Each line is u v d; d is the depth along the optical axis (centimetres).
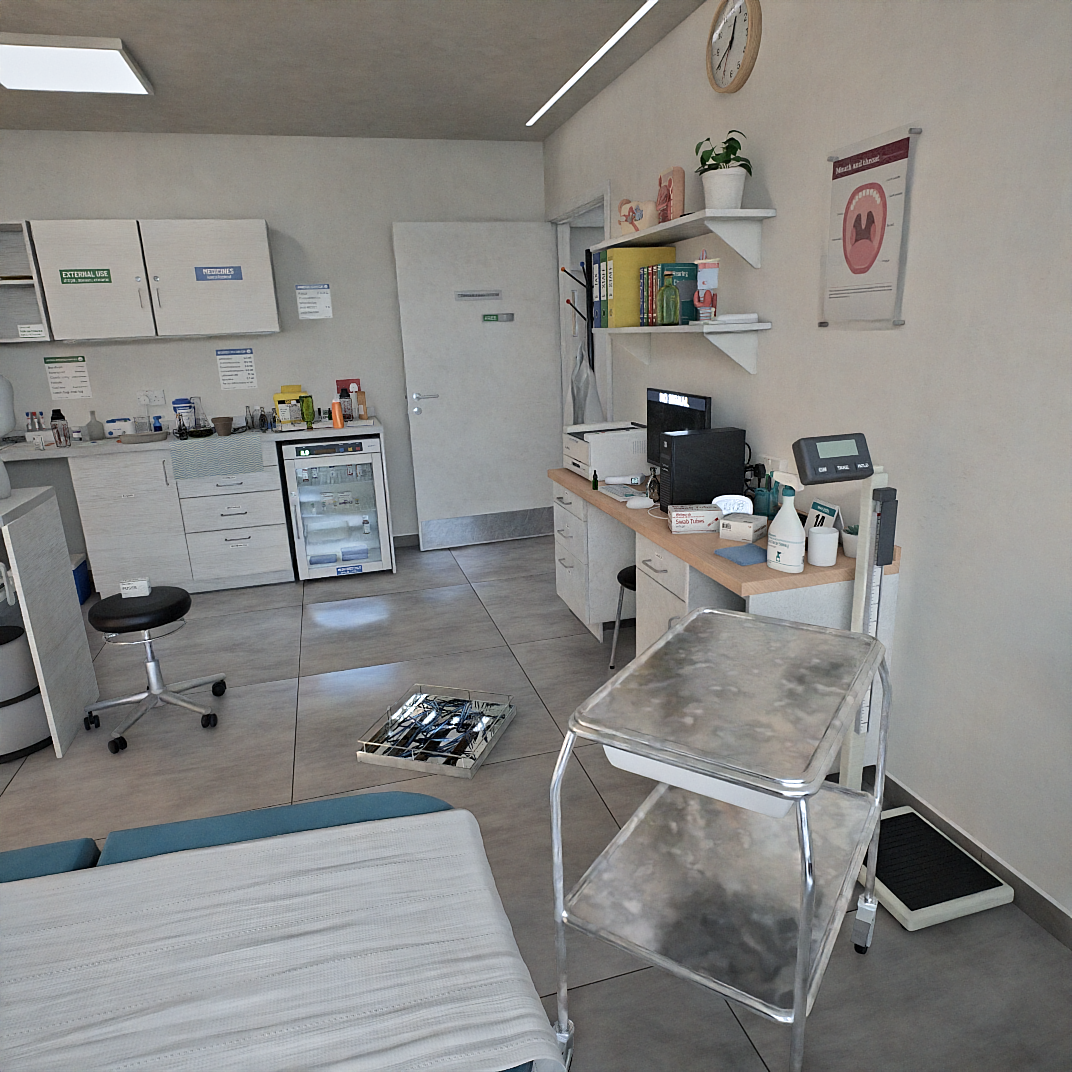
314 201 446.4
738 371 280.9
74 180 411.7
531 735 269.8
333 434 424.8
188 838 125.3
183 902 109.9
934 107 182.0
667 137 314.0
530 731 272.5
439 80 349.0
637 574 273.9
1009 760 182.1
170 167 422.4
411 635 362.9
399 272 451.9
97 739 279.5
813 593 204.7
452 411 482.4
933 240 186.7
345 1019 91.5
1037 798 175.6
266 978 97.0
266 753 265.3
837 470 183.1
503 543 510.9
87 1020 91.5
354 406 481.9
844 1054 149.0
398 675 321.3
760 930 132.1
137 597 280.8
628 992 164.8
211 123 403.0
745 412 279.3
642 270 308.3
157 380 447.2
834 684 136.3
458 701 292.2
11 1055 87.1
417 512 491.6
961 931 177.2
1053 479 162.7
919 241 191.0
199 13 266.6
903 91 190.6
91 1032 89.6
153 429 451.4
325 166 443.4
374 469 437.0
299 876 115.1
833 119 216.4
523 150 471.4
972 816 195.3
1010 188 164.9
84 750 272.3
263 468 418.5
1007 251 167.3
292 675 325.5
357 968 98.7
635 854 152.3
